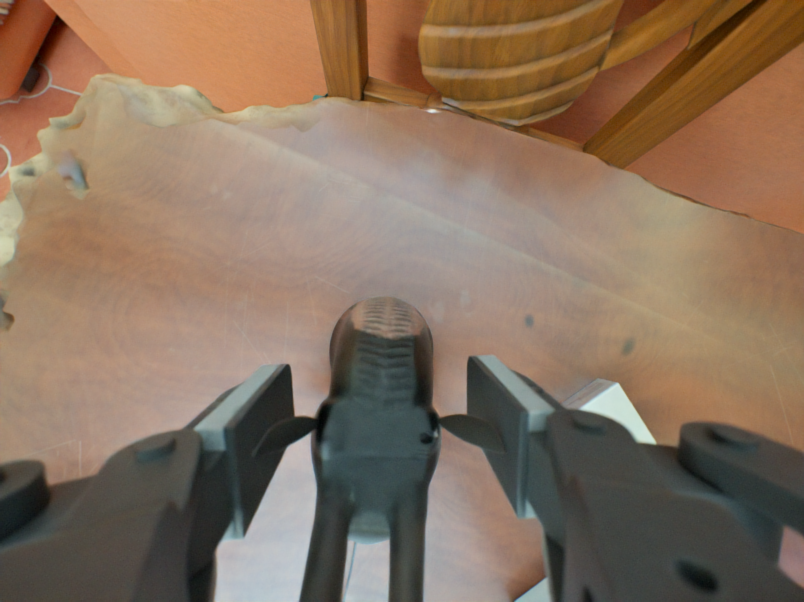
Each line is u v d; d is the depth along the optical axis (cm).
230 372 16.3
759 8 26.2
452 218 18.3
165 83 79.6
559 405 7.0
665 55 43.9
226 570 15.1
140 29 64.5
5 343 15.7
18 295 16.1
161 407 15.8
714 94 33.4
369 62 57.5
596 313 18.1
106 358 16.0
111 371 15.9
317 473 8.7
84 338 16.0
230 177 17.7
